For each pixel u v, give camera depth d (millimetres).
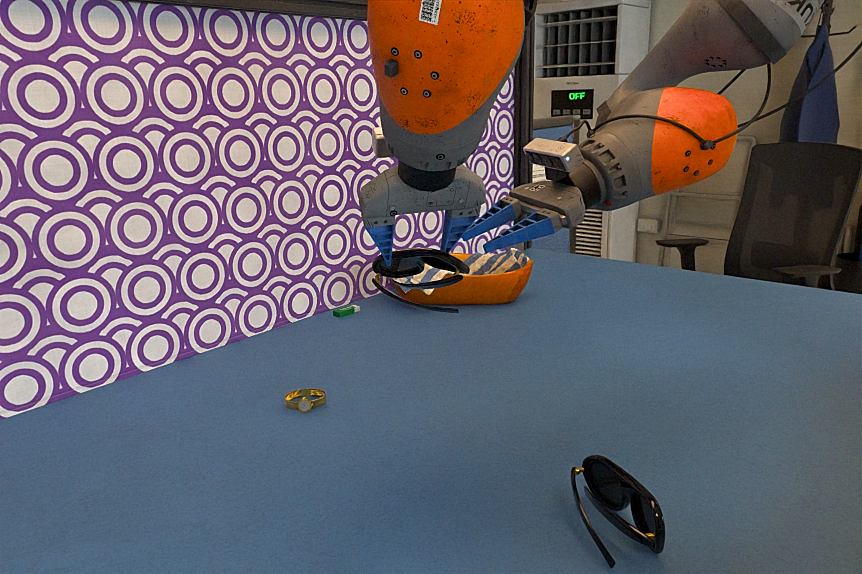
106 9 1041
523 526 729
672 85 939
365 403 1029
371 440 919
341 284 1498
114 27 1053
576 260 1838
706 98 847
